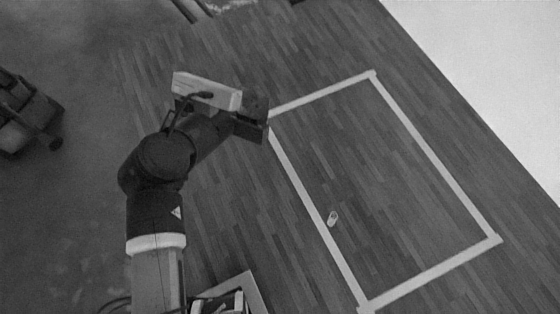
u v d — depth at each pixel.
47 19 2.370
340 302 0.711
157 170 0.334
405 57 1.001
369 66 0.988
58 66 2.182
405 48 1.017
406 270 0.737
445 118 0.907
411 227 0.779
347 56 1.005
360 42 1.029
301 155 0.863
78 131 1.966
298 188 0.823
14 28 2.335
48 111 1.894
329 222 0.756
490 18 0.759
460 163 0.849
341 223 0.784
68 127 1.978
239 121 0.448
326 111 0.921
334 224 0.784
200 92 0.381
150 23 2.343
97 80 2.128
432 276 0.731
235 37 1.043
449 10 0.857
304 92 0.949
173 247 0.320
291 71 0.982
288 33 1.048
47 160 1.885
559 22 0.629
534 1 0.656
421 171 0.840
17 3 2.445
